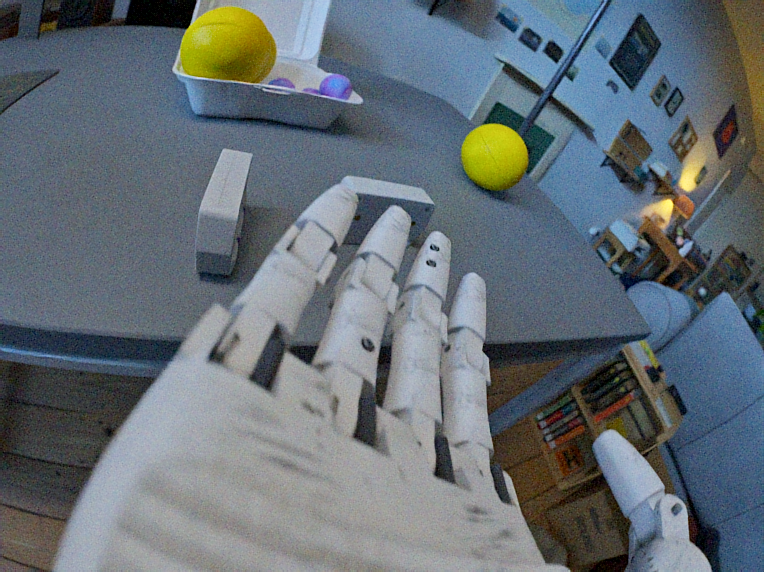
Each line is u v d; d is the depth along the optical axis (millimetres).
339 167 293
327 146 315
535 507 956
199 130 246
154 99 256
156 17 688
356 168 306
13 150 133
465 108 1510
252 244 185
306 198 238
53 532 353
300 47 406
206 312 144
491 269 283
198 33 196
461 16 1118
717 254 3247
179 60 244
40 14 245
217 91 246
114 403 656
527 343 239
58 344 106
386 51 1201
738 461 647
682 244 2558
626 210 2543
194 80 224
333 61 689
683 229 2511
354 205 100
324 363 64
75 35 342
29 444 444
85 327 108
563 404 1121
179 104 266
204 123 257
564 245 430
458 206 345
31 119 160
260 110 291
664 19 1084
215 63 216
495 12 1114
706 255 3420
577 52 458
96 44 328
